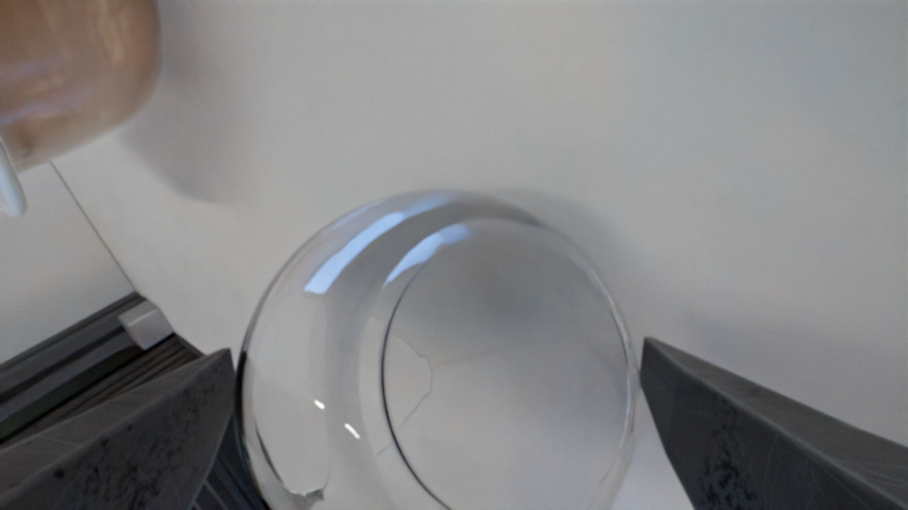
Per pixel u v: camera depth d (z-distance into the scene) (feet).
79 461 0.200
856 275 0.285
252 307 1.096
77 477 0.200
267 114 0.620
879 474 0.174
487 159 0.422
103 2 0.526
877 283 0.281
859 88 0.242
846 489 0.176
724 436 0.239
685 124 0.303
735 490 0.234
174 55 0.702
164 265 1.450
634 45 0.298
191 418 0.269
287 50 0.525
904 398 0.304
